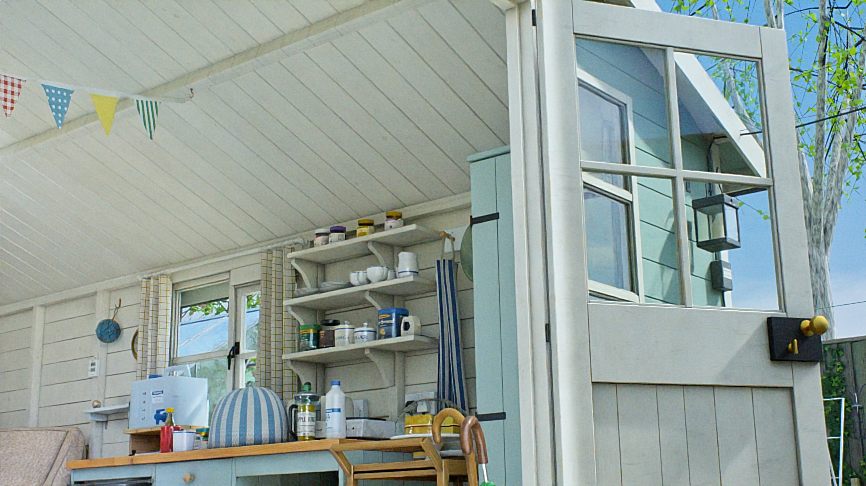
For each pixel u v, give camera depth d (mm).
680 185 2868
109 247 5316
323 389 4597
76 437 5363
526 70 2871
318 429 3931
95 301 5744
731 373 2782
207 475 4091
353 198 4469
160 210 4898
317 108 4005
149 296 5288
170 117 4258
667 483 2668
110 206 4967
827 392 7724
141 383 4840
